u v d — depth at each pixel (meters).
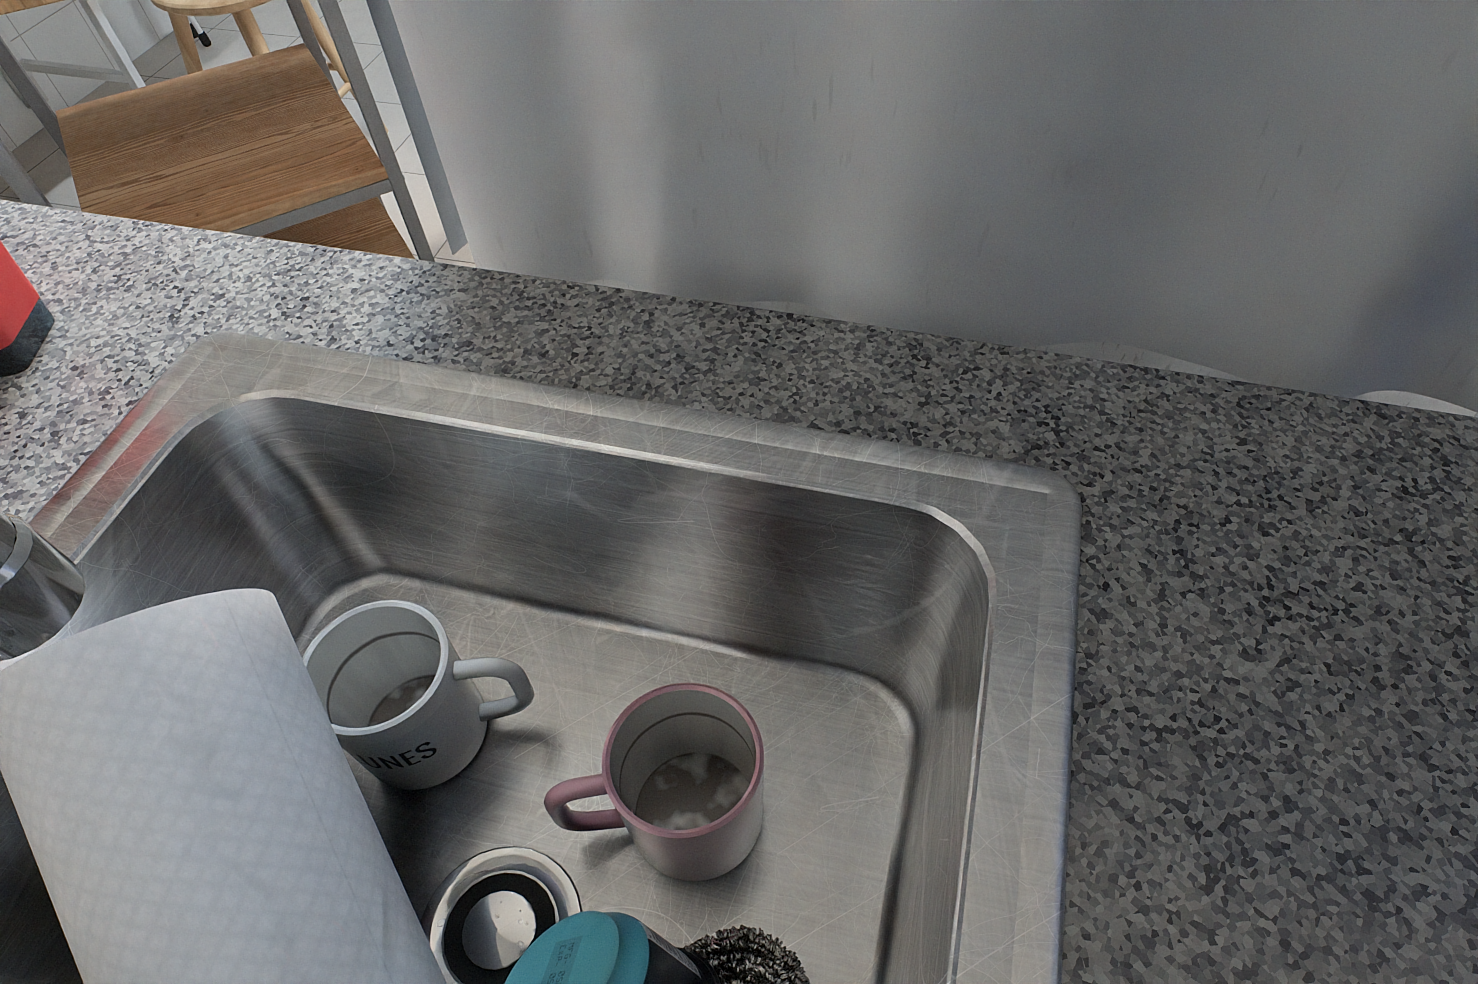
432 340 0.532
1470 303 0.502
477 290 0.559
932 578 0.478
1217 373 0.597
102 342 0.538
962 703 0.427
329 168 1.402
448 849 0.519
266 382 0.511
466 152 0.550
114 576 0.462
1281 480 0.456
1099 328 0.581
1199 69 0.441
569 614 0.611
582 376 0.511
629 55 0.482
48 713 0.360
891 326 0.581
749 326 0.533
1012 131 0.465
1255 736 0.375
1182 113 0.459
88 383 0.517
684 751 0.539
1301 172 0.464
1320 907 0.334
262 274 0.574
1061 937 0.328
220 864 0.360
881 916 0.492
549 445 0.484
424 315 0.546
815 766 0.545
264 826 0.373
